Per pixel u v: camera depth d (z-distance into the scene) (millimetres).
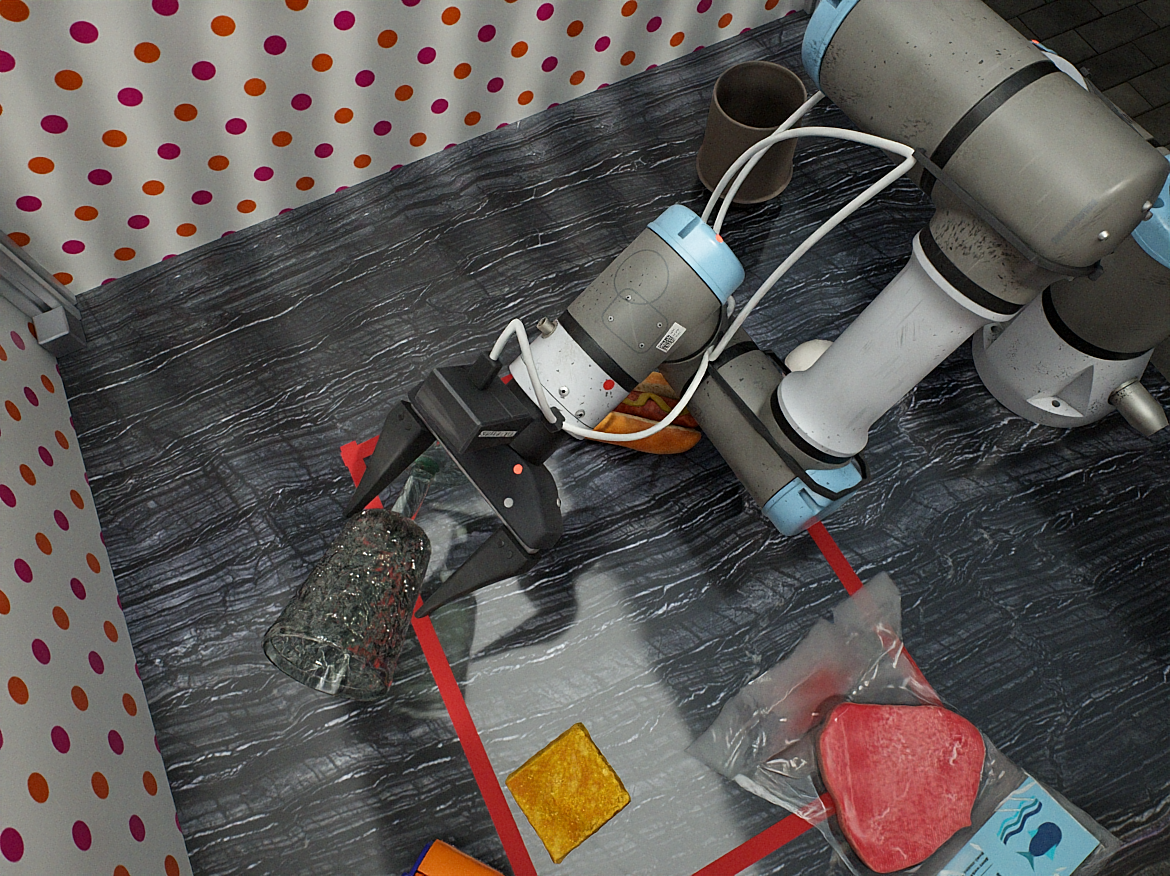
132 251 699
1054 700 562
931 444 641
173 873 505
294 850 531
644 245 440
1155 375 663
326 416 659
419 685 572
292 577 605
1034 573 598
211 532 620
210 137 641
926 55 354
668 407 602
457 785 546
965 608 589
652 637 584
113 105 582
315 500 630
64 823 430
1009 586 595
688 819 535
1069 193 324
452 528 619
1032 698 563
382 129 715
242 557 612
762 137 643
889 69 365
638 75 806
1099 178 319
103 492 635
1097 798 537
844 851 526
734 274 440
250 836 535
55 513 567
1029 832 527
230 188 692
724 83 671
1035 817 531
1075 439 641
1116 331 548
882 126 380
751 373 495
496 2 660
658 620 588
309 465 642
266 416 660
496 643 583
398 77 677
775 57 813
